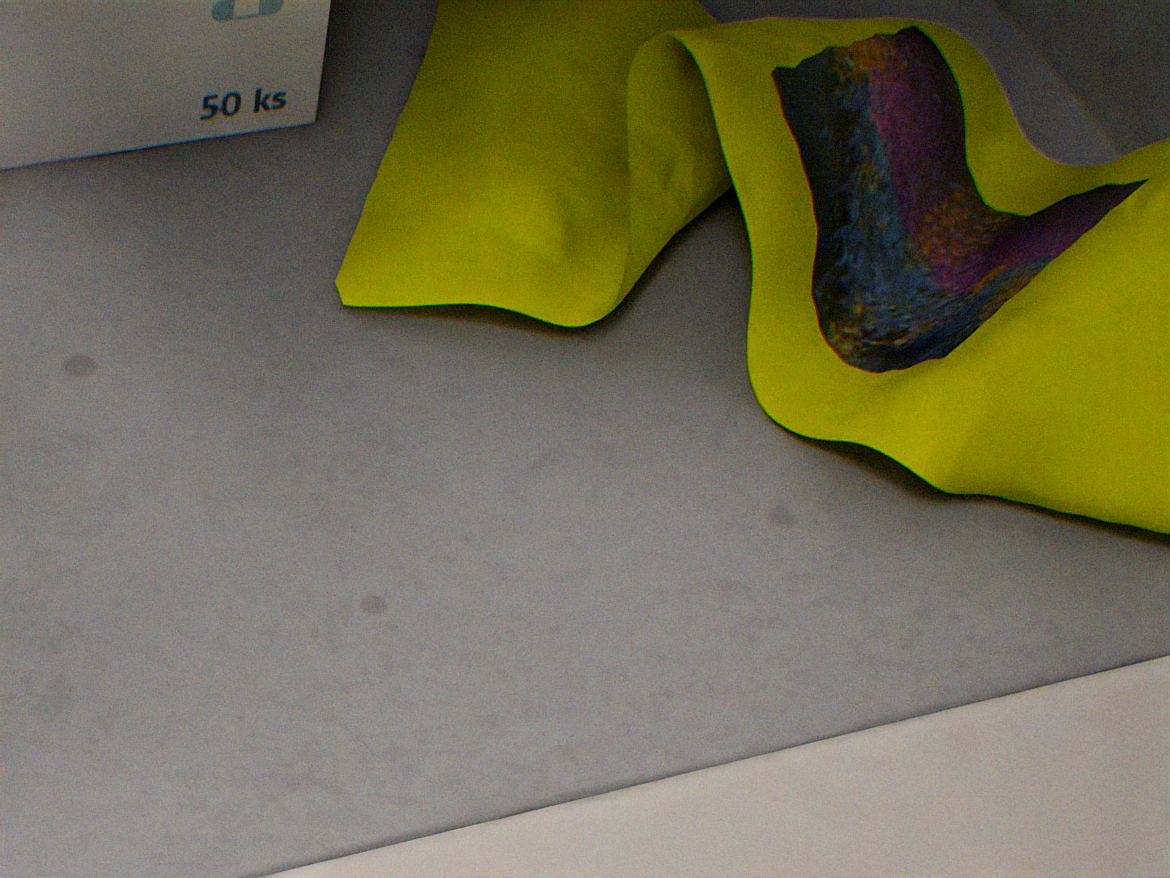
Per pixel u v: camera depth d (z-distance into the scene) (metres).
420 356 0.674
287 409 0.660
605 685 0.620
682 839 0.545
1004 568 0.650
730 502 0.655
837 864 0.545
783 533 0.650
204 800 0.594
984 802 0.556
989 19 0.766
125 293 0.678
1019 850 0.550
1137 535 0.659
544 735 0.611
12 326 0.669
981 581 0.647
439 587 0.633
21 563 0.627
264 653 0.618
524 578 0.636
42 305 0.674
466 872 0.537
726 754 0.612
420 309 0.683
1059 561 0.653
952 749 0.563
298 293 0.683
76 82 0.687
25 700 0.605
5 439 0.648
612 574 0.639
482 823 0.545
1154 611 0.646
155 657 0.615
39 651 0.613
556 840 0.543
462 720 0.612
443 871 0.537
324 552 0.636
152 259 0.685
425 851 0.539
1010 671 0.632
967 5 0.768
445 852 0.539
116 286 0.679
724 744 0.614
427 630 0.625
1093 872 0.549
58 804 0.591
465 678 0.618
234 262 0.687
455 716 0.612
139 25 0.681
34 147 0.697
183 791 0.595
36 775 0.594
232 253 0.689
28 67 0.680
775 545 0.648
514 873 0.538
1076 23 0.808
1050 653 0.636
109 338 0.669
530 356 0.677
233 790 0.596
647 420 0.668
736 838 0.546
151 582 0.627
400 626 0.625
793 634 0.633
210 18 0.686
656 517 0.650
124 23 0.680
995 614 0.642
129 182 0.700
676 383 0.675
